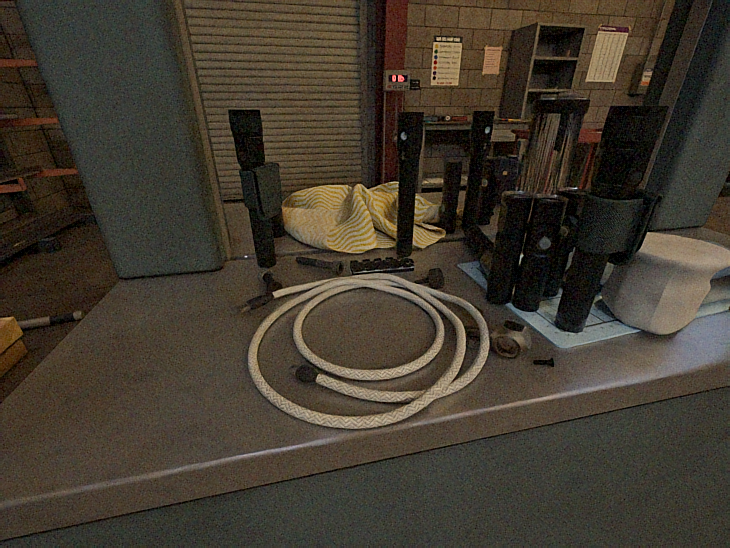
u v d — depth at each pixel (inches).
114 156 13.41
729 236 20.91
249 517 8.72
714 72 17.57
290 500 8.78
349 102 151.08
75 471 7.47
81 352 11.11
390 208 23.23
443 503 10.51
